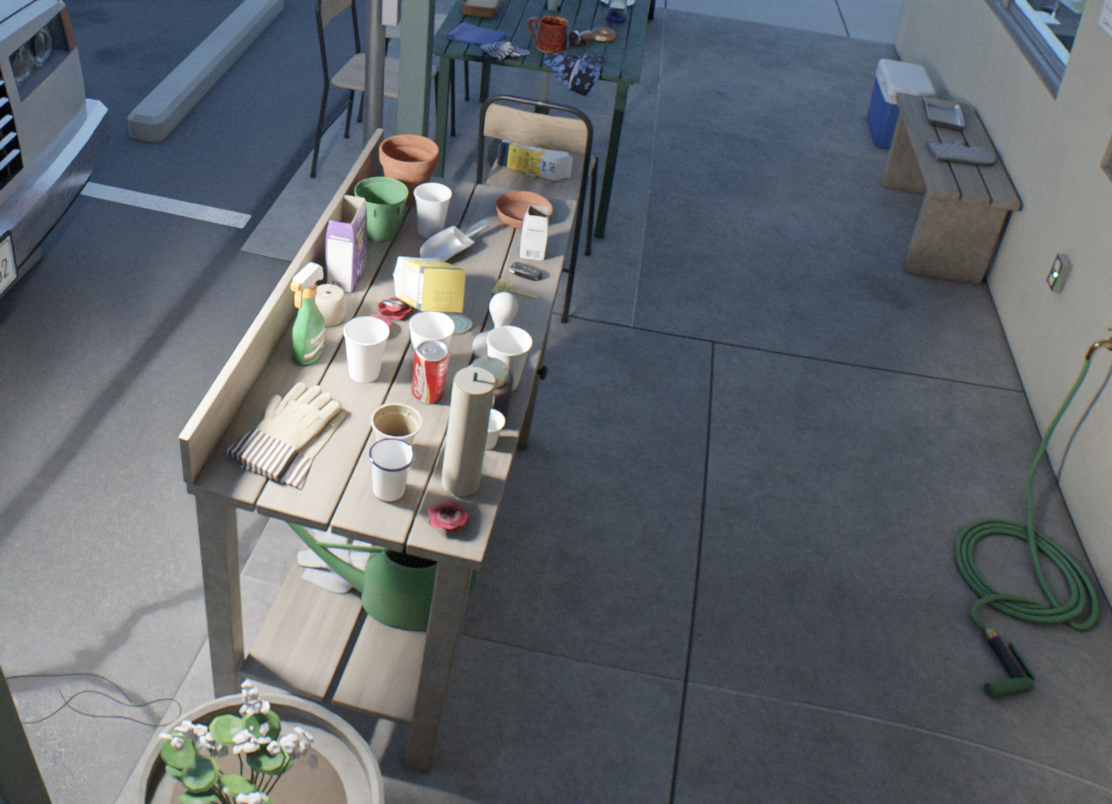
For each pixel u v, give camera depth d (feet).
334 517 5.764
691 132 15.691
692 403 10.293
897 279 11.968
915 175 13.724
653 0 19.653
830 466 9.264
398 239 8.338
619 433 9.982
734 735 6.790
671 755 6.708
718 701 7.083
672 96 16.839
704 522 8.817
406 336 7.240
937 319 11.174
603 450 9.783
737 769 6.529
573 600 8.166
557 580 8.379
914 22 17.367
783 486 9.105
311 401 6.573
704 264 12.538
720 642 7.593
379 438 6.075
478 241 8.281
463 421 5.598
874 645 7.339
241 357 6.496
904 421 9.701
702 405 10.253
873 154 14.889
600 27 13.039
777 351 10.936
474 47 12.730
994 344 10.648
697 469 9.436
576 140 10.709
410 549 5.578
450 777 6.730
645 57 18.277
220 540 6.266
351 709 6.675
